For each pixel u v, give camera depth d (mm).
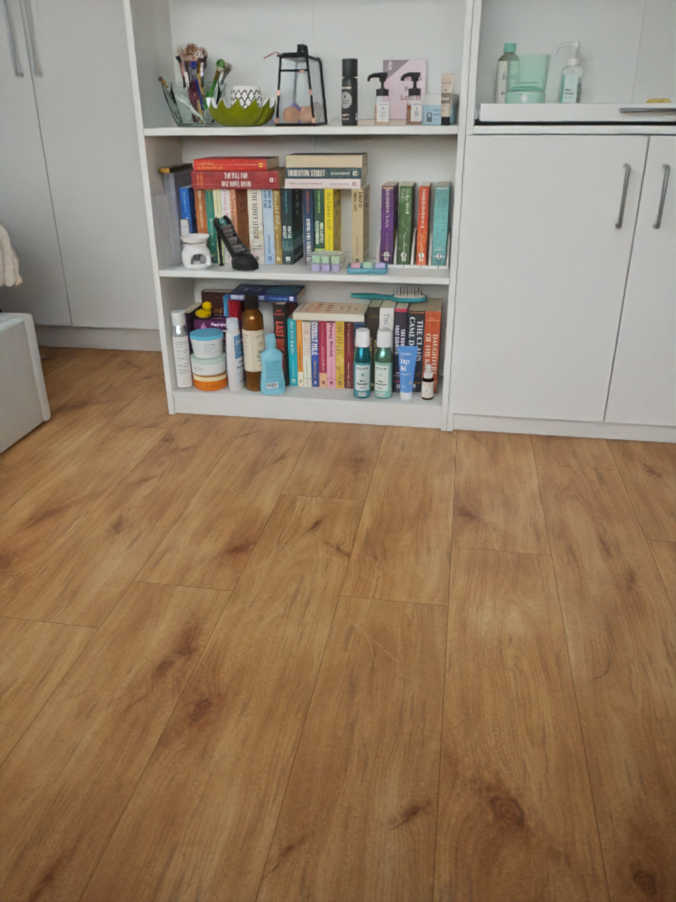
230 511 1599
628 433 1909
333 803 924
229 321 1992
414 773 965
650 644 1190
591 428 1921
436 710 1066
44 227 2463
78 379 2394
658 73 1752
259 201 1922
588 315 1767
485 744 1007
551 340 1809
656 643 1192
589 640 1201
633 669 1138
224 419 2073
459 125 1655
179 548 1466
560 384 1853
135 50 1710
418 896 812
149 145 1822
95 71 2217
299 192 1989
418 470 1770
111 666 1156
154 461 1830
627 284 1721
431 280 1819
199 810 916
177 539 1497
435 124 1784
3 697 1096
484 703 1077
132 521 1564
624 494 1651
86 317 2580
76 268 2507
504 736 1020
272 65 1895
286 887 824
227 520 1564
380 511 1593
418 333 1978
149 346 2659
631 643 1193
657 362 1787
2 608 1294
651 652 1173
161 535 1512
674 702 1073
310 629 1235
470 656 1170
